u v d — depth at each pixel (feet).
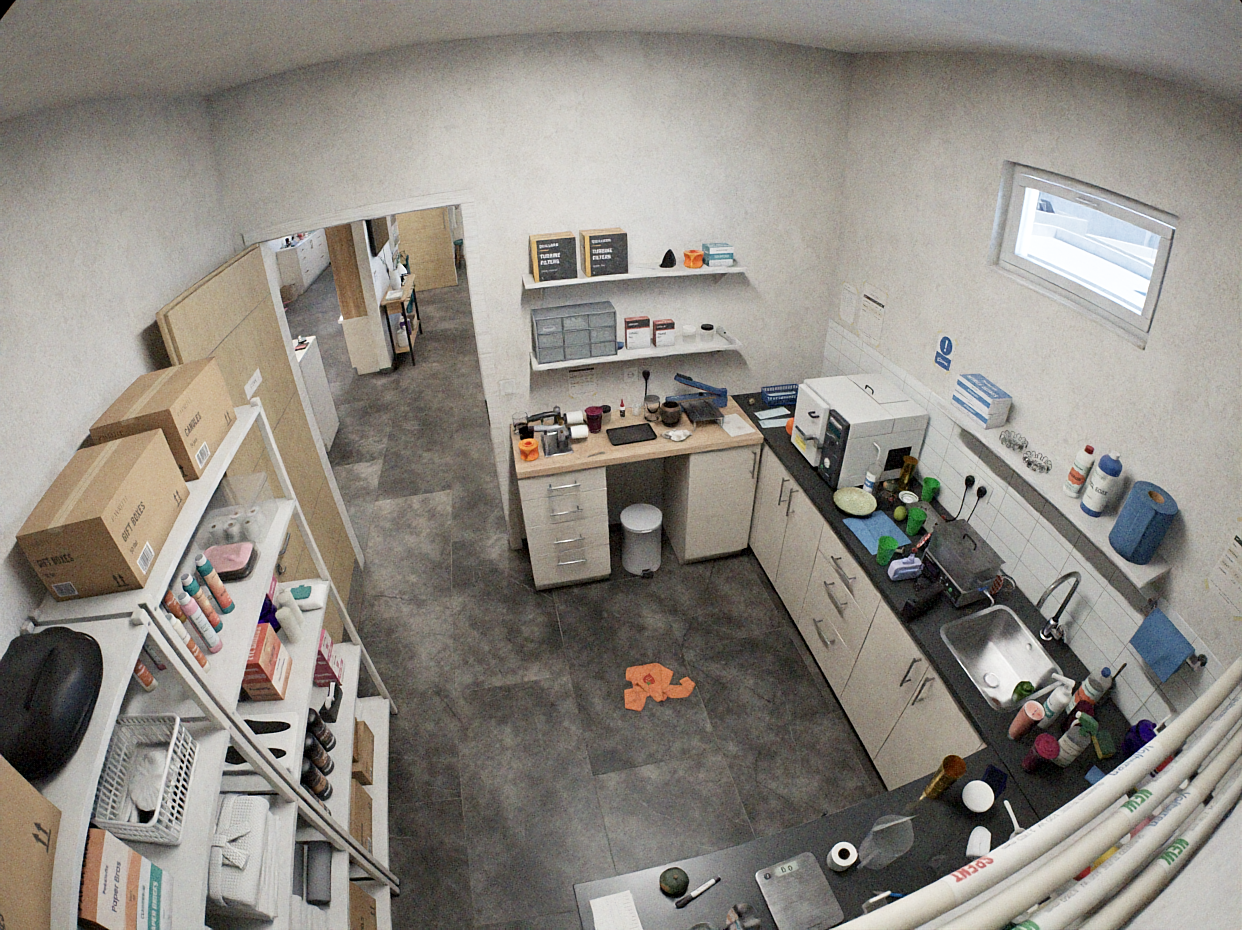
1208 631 3.811
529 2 4.704
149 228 4.914
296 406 8.647
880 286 8.837
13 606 2.640
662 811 7.449
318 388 14.965
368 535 12.435
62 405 3.528
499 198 8.110
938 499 8.299
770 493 10.154
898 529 7.754
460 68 6.814
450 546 12.131
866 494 8.238
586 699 9.063
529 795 7.661
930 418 8.210
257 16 3.076
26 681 2.065
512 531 11.752
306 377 14.010
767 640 9.953
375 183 7.479
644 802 7.573
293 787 4.513
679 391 10.849
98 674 2.425
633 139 8.022
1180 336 3.886
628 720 8.729
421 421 16.607
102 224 3.968
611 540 12.233
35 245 2.943
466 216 8.105
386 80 6.633
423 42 6.317
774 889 4.018
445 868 6.663
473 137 7.470
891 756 7.021
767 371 11.035
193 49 3.287
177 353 5.020
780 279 9.961
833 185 9.083
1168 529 4.351
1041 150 4.966
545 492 9.552
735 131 8.237
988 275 6.439
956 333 7.312
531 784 7.810
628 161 8.214
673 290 9.660
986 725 5.139
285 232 7.443
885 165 7.871
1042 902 2.156
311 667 5.748
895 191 7.829
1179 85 2.812
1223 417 3.533
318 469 9.433
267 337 7.574
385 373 19.543
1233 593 3.504
